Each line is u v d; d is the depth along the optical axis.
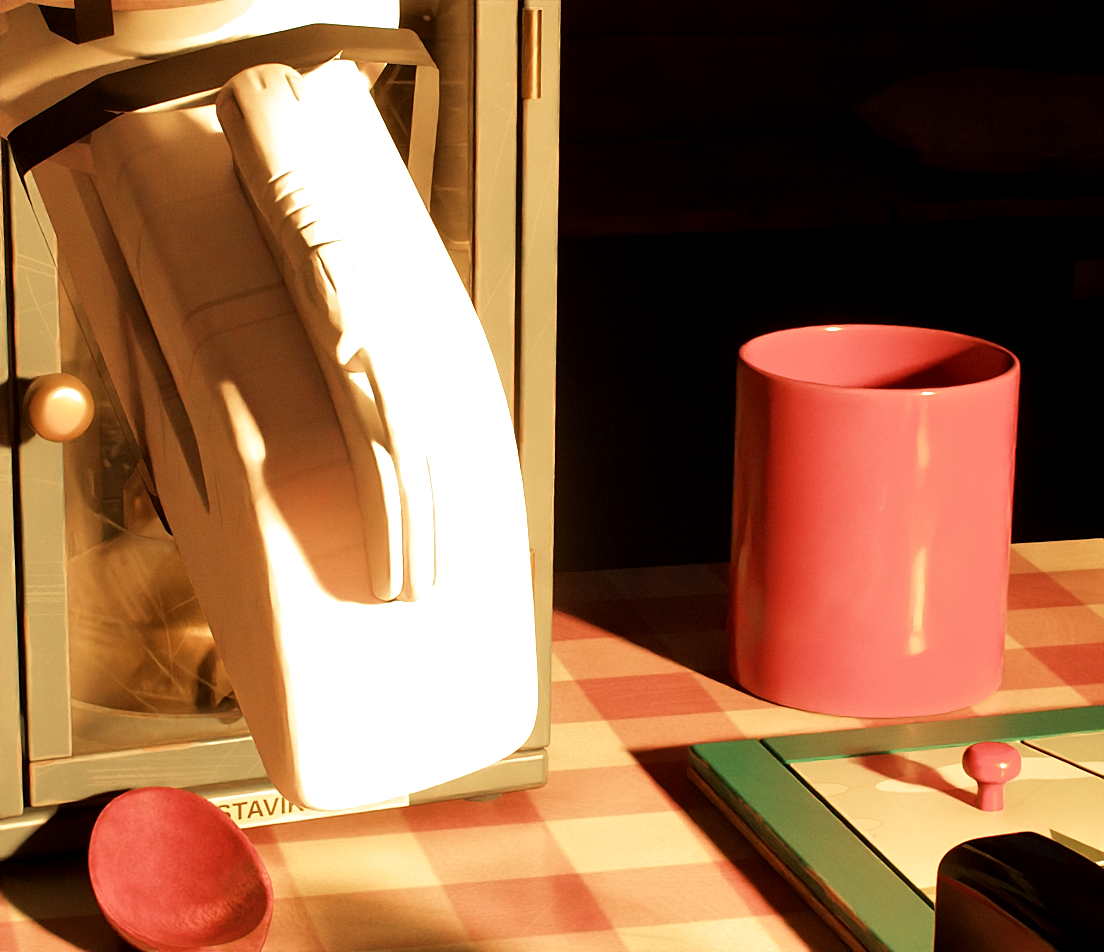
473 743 0.427
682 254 3.166
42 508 0.785
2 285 0.767
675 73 3.532
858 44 3.572
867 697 0.921
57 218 0.484
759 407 0.918
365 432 0.376
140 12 0.435
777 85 3.563
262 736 0.425
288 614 0.397
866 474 0.903
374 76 0.439
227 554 0.410
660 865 0.820
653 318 3.177
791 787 0.845
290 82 0.396
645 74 3.524
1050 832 0.817
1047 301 3.272
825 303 3.216
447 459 0.392
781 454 0.914
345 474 0.389
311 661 0.403
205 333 0.393
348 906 0.793
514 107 0.803
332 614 0.399
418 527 0.379
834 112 3.587
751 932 0.781
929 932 0.758
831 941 0.776
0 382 0.773
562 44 3.493
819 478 0.908
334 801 0.426
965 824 0.822
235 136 0.394
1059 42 3.627
